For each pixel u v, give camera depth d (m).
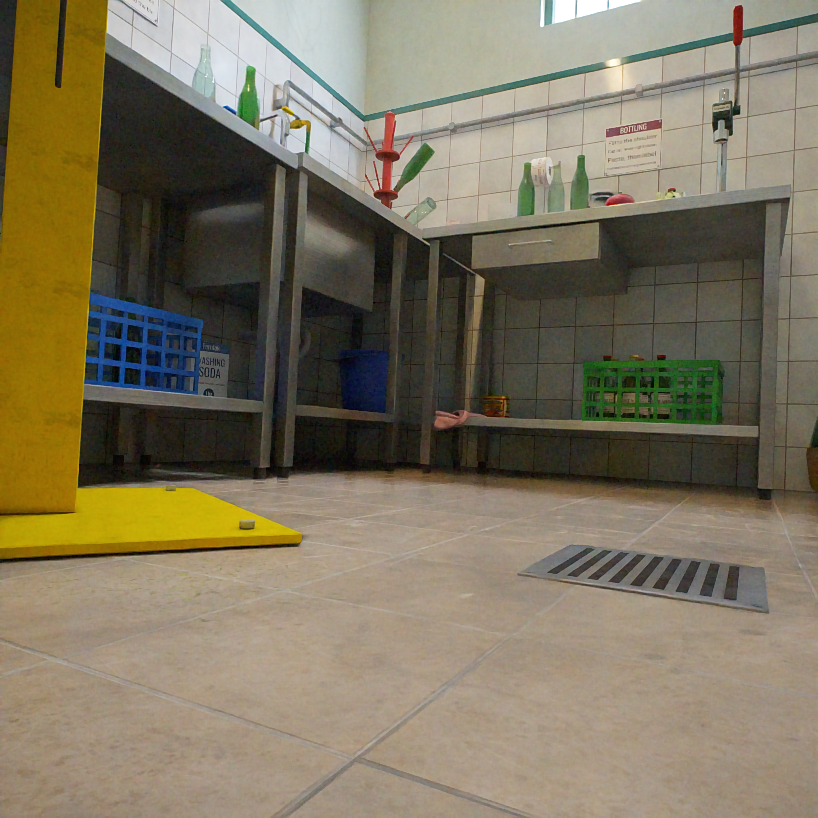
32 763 0.252
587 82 2.634
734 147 2.364
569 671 0.381
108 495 1.020
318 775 0.254
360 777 0.254
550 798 0.245
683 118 2.452
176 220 2.149
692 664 0.403
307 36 2.750
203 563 0.627
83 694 0.318
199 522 0.787
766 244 1.774
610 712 0.326
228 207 1.914
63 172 0.810
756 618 0.520
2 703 0.303
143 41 2.016
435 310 2.245
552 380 2.639
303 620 0.457
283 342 1.746
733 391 2.324
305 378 2.790
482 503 1.309
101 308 1.383
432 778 0.255
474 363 2.806
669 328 2.437
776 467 2.249
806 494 2.050
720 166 2.163
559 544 0.841
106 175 1.806
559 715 0.319
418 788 0.248
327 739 0.283
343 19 2.982
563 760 0.275
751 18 2.364
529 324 2.698
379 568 0.642
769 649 0.441
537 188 2.712
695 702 0.343
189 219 1.989
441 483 1.789
